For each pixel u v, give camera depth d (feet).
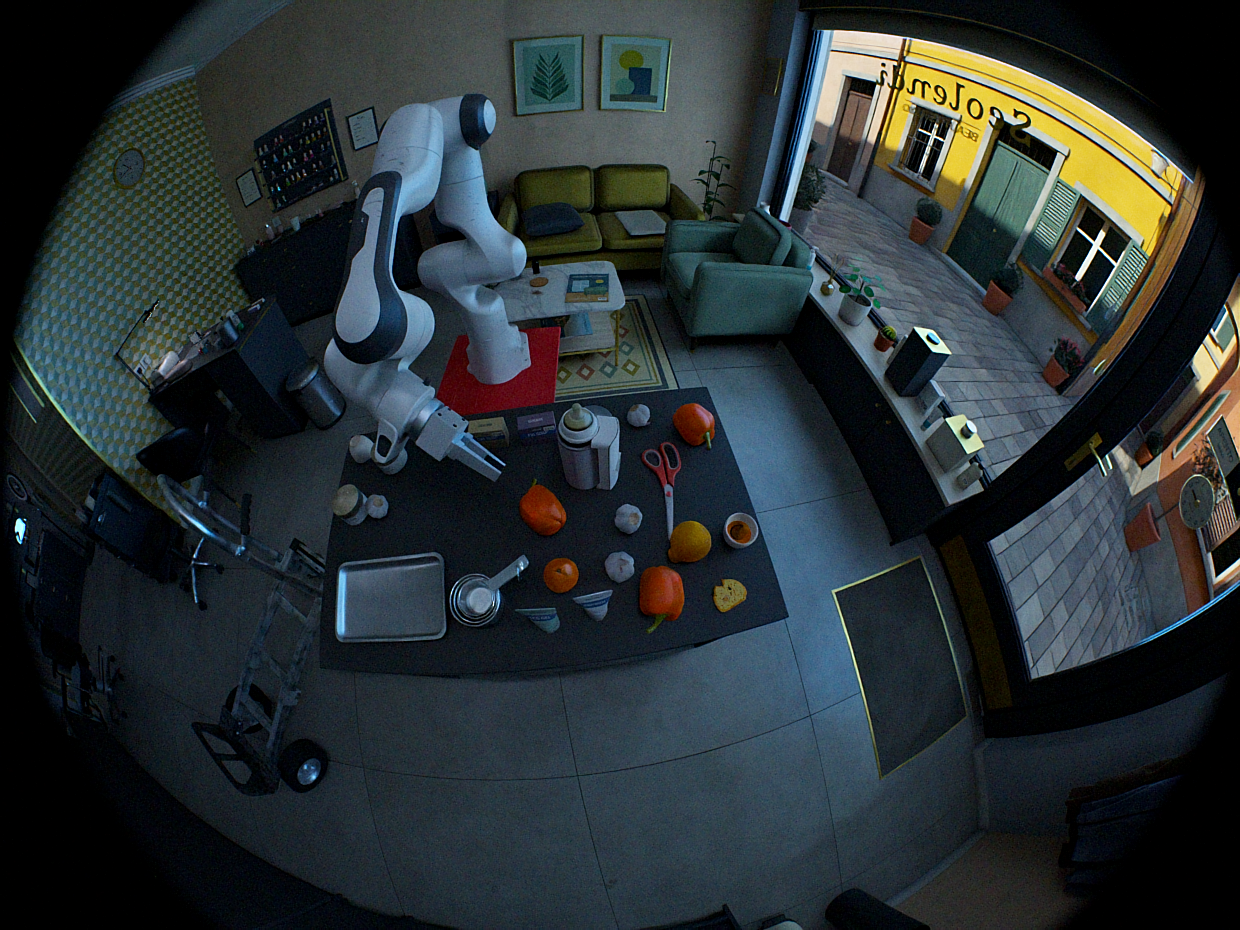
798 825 2.800
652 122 6.574
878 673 3.881
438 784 2.926
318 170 4.964
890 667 3.911
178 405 3.819
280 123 3.303
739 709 3.738
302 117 3.538
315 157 4.510
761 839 2.734
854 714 3.605
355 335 1.045
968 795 2.481
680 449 2.529
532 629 1.842
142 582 2.863
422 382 1.508
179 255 2.930
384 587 1.856
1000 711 2.931
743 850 2.660
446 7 2.836
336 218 5.628
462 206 1.845
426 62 3.930
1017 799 1.626
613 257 7.422
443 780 2.971
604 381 6.422
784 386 6.666
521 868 2.419
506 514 2.201
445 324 7.284
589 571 2.045
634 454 2.488
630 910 2.146
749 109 6.326
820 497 5.392
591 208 7.680
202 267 3.887
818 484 5.520
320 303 7.259
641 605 1.818
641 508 2.276
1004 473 3.471
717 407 6.255
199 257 3.666
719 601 1.967
